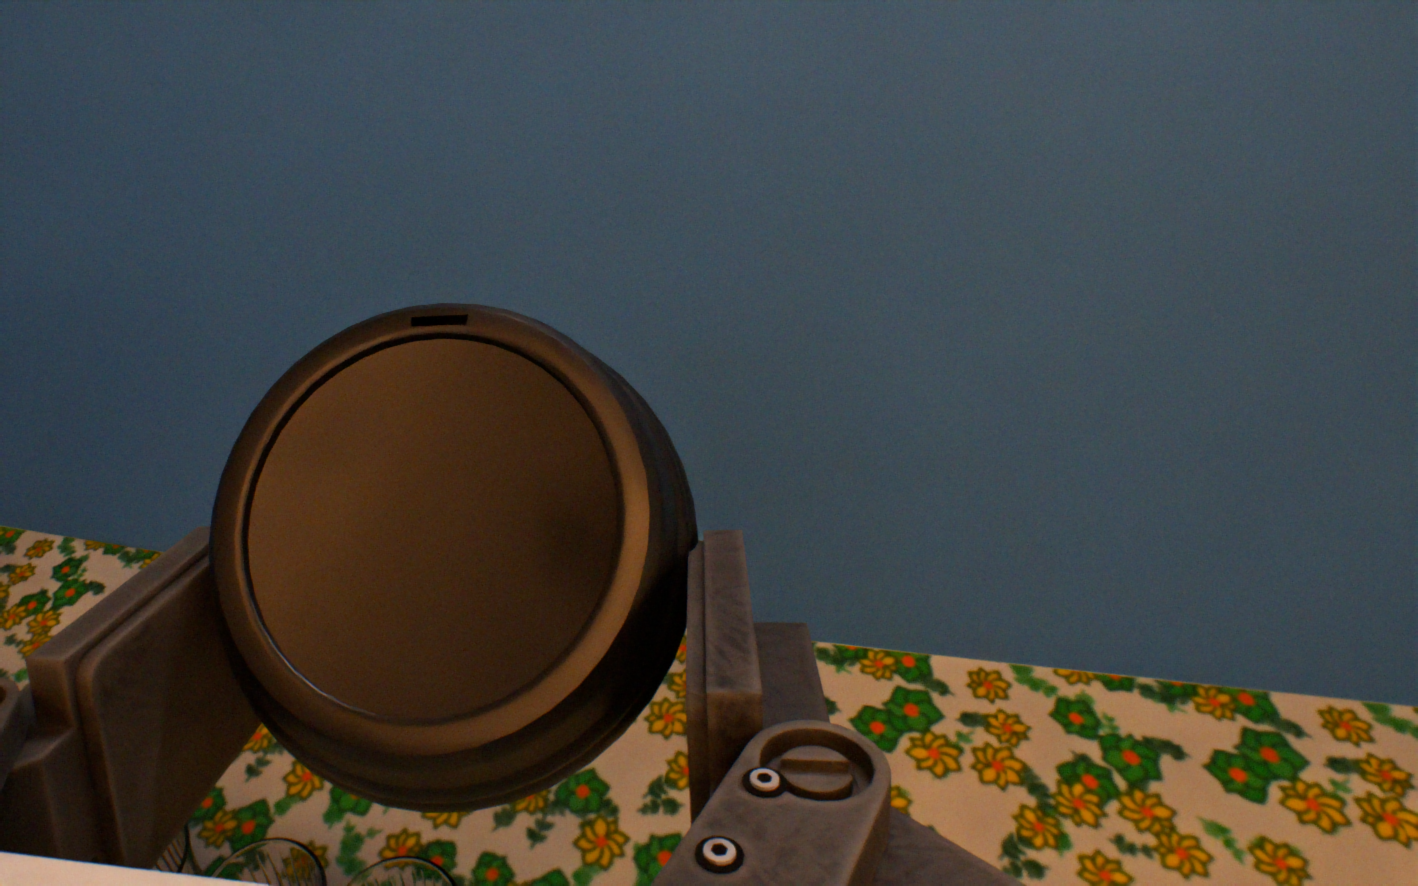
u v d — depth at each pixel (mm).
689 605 99
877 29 366
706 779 83
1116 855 410
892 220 404
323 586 109
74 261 572
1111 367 406
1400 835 394
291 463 117
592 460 111
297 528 113
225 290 545
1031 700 488
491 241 472
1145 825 419
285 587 110
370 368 122
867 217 406
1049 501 450
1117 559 455
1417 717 440
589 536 107
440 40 425
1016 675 503
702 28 387
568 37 407
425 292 501
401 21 426
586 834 461
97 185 534
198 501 658
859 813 67
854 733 77
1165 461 420
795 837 65
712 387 476
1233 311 377
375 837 476
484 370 119
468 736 97
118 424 642
